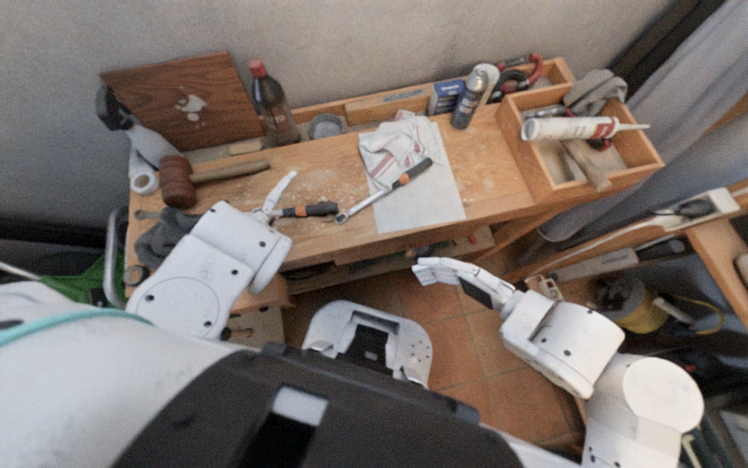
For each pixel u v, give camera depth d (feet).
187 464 0.213
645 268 3.968
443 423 0.314
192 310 0.811
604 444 1.005
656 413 0.953
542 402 4.252
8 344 0.280
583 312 1.099
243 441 0.237
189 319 0.806
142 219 2.223
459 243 3.708
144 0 1.662
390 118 2.702
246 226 0.967
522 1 2.197
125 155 2.743
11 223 3.117
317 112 2.614
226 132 2.532
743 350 3.111
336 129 2.658
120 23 1.741
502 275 4.834
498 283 1.215
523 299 1.226
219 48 2.023
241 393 0.275
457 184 2.292
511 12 2.264
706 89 2.303
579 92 2.307
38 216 3.323
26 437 0.221
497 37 2.455
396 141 2.352
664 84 2.458
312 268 3.629
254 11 1.851
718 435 2.297
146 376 0.282
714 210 1.763
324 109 2.600
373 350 2.222
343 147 2.424
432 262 1.251
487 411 4.225
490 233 3.746
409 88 2.632
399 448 0.258
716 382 2.603
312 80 2.451
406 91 2.625
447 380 4.367
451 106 2.481
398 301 4.766
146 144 2.151
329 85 2.535
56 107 2.148
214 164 2.388
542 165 2.066
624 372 1.005
